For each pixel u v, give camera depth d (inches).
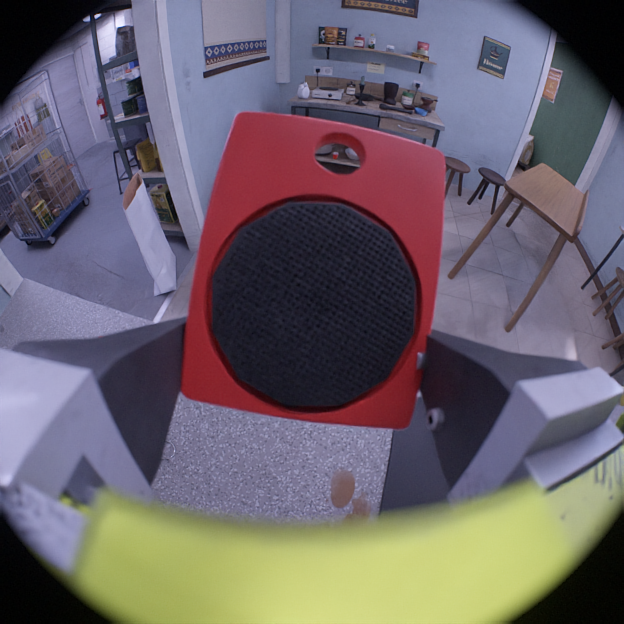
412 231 3.29
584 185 69.75
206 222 3.17
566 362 2.04
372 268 3.23
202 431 11.56
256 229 3.15
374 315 3.29
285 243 3.17
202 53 37.72
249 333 3.18
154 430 2.38
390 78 70.36
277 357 3.21
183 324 3.30
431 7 43.35
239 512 9.54
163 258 57.26
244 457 11.02
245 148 3.16
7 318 14.22
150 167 54.95
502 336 56.50
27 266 67.58
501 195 92.20
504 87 57.66
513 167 80.46
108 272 64.91
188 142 47.47
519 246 77.08
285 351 3.21
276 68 71.95
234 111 60.01
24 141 47.92
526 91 54.64
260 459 11.01
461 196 91.66
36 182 64.20
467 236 77.06
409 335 3.27
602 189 61.54
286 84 79.78
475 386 2.21
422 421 11.94
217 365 3.22
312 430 11.87
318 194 3.22
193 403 12.30
